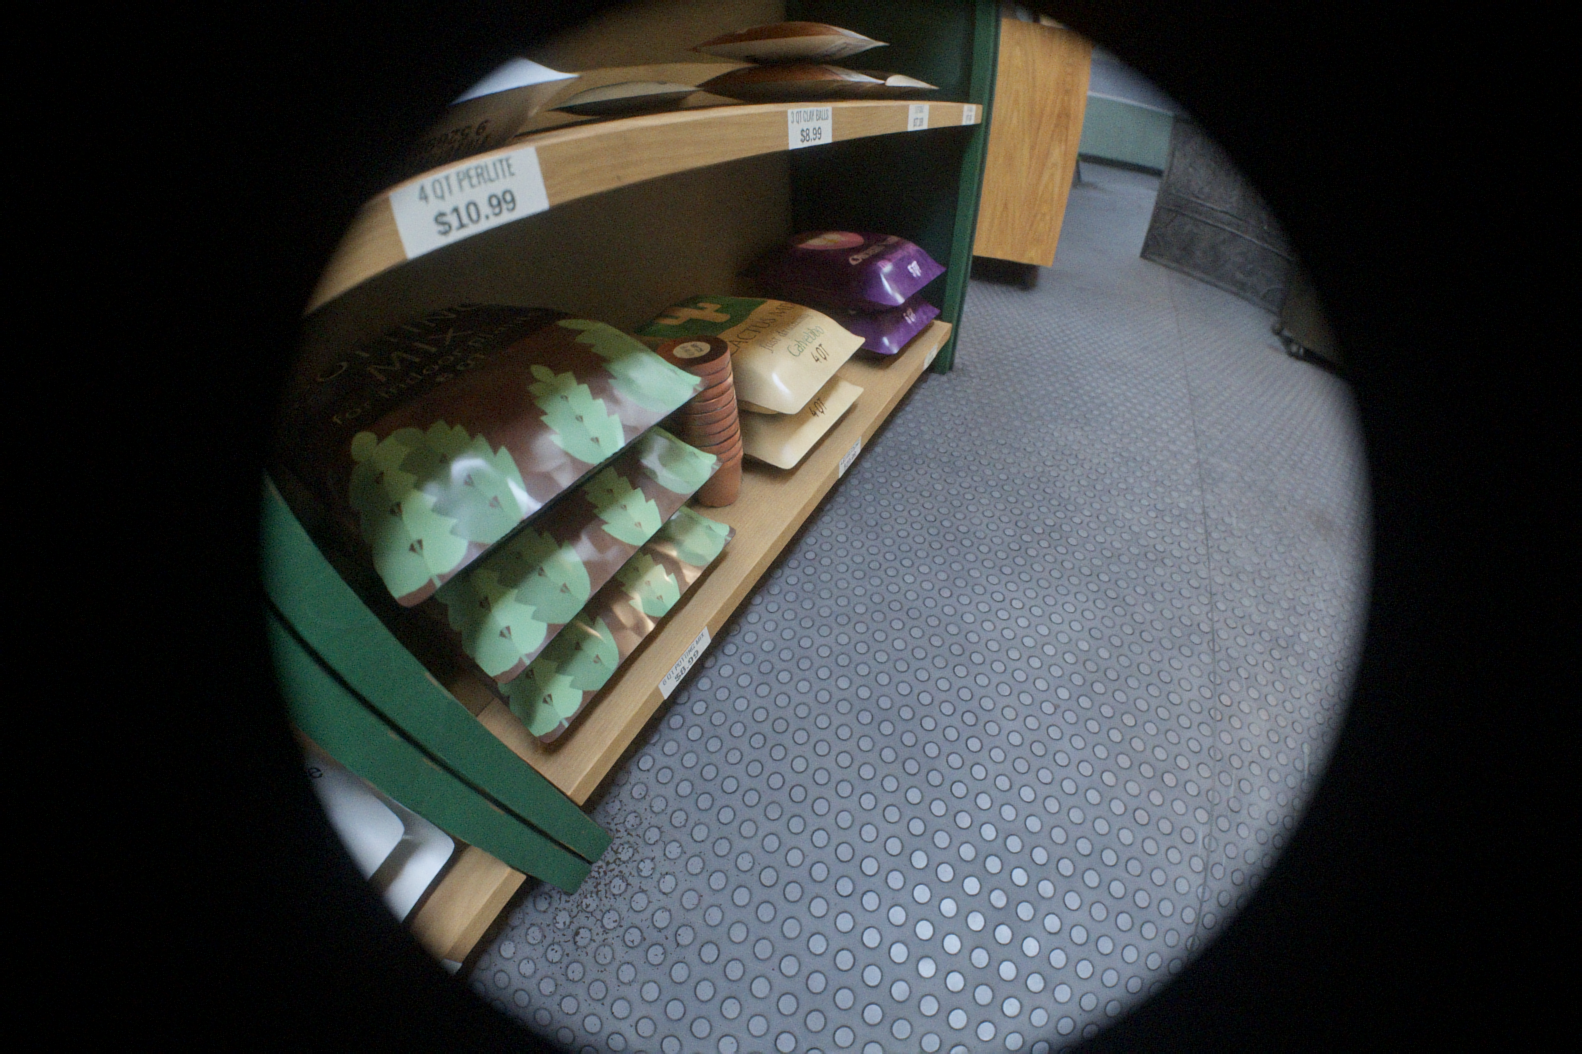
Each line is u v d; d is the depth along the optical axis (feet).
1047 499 2.858
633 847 1.602
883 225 3.529
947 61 2.649
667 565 1.680
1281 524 2.689
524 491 1.040
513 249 1.959
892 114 1.718
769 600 2.358
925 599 2.351
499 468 1.015
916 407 3.601
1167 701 1.938
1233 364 4.270
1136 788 1.698
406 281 1.617
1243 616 2.225
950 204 3.219
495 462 1.012
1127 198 11.197
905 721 1.926
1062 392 3.765
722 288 3.302
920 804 1.703
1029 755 1.813
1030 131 4.359
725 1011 1.270
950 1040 1.199
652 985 1.312
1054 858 1.552
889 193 3.360
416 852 1.080
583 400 1.178
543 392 1.123
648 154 0.895
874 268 2.820
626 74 2.054
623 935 1.409
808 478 2.335
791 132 1.247
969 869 1.545
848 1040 1.215
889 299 2.803
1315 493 2.904
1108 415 3.530
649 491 1.477
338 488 0.945
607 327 1.337
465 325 1.396
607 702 1.538
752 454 2.288
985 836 1.617
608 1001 1.269
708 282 3.157
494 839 1.092
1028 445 3.249
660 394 1.324
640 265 2.619
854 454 2.593
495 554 1.163
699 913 1.464
